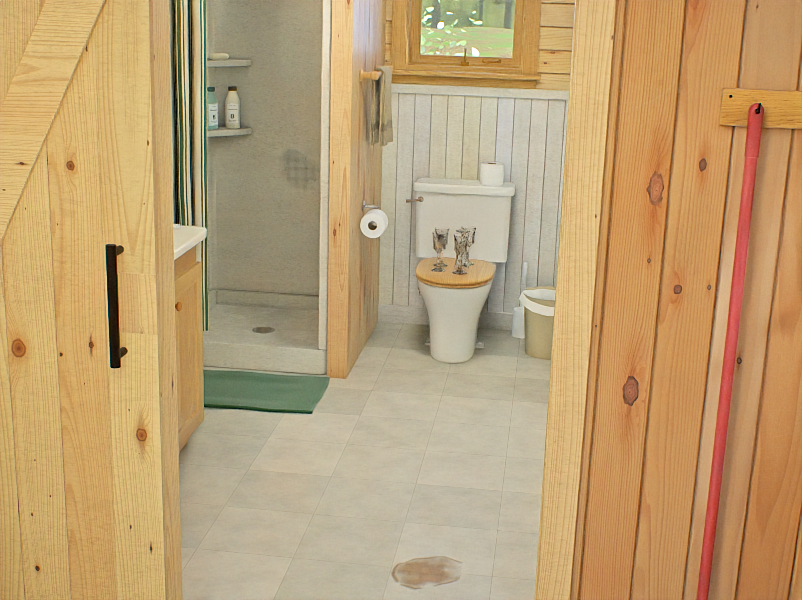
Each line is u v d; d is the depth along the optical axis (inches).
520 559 138.54
